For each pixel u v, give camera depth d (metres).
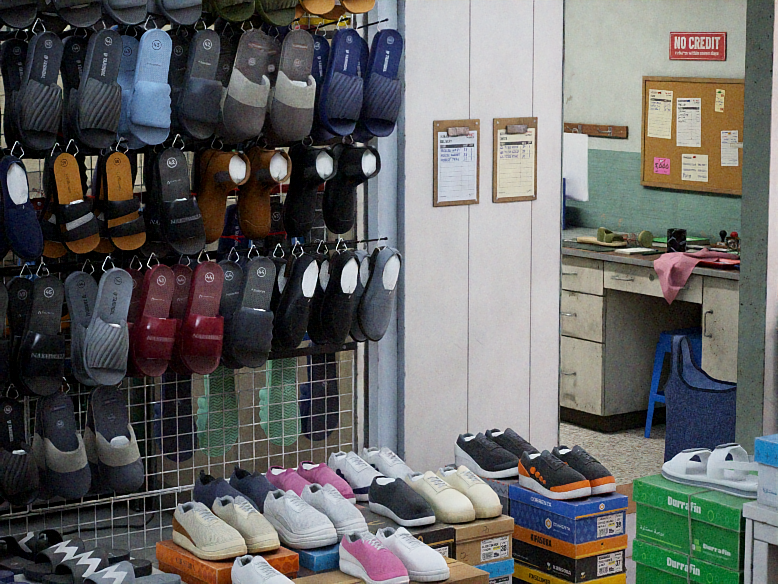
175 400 5.211
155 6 4.797
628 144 8.555
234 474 5.050
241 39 4.906
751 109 6.562
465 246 5.785
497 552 4.920
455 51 5.677
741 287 6.672
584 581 5.116
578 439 7.890
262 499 4.907
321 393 5.494
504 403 5.949
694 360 7.116
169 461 6.649
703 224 8.208
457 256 5.771
